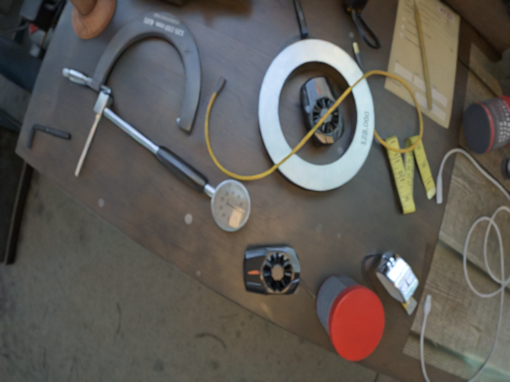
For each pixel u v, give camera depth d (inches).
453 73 16.79
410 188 16.51
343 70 15.54
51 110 16.74
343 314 12.63
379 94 16.75
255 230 16.51
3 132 39.89
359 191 16.57
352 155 15.40
